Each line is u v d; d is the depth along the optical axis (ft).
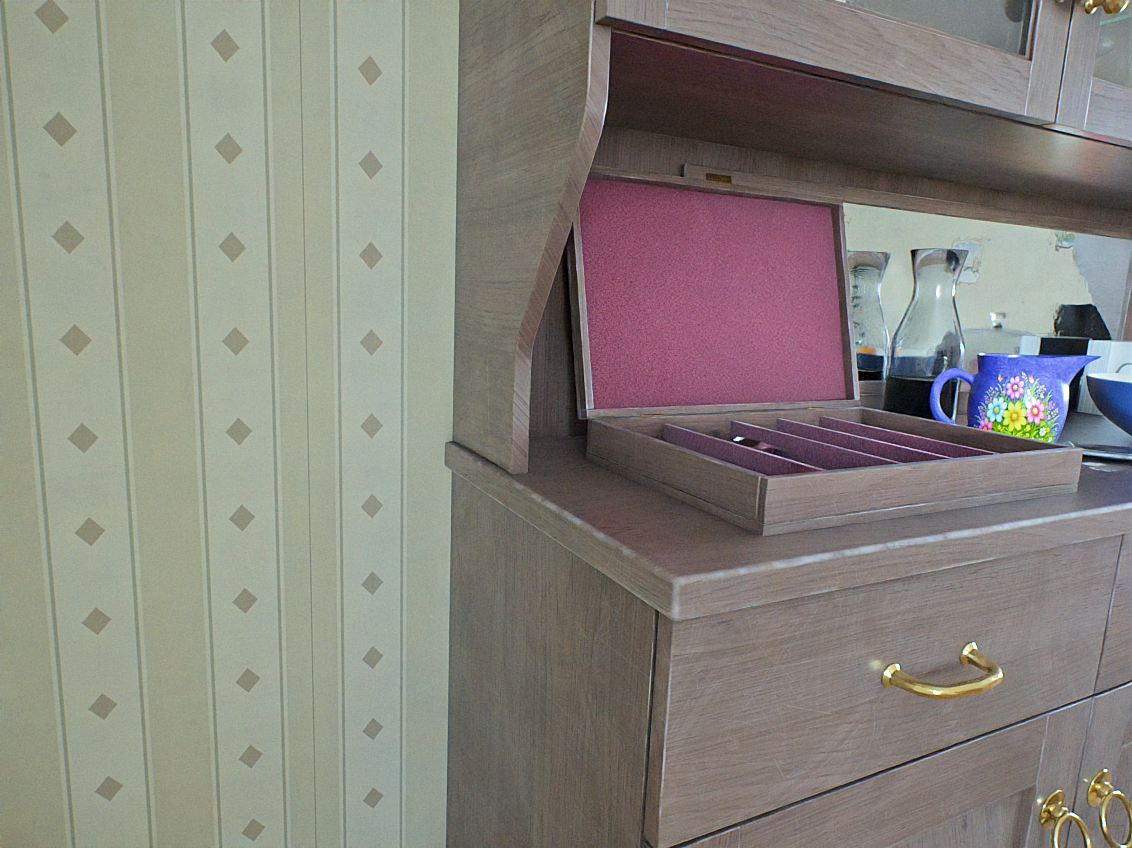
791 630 1.781
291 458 2.582
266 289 2.450
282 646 2.683
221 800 2.682
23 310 2.166
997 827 2.400
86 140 2.162
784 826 1.899
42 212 2.145
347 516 2.707
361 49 2.452
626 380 2.704
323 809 2.867
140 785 2.547
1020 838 2.480
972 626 2.118
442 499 2.863
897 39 2.152
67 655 2.376
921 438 2.620
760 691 1.770
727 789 1.778
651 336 2.766
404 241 2.625
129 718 2.493
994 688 2.226
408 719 2.964
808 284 3.141
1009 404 2.756
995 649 2.191
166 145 2.253
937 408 3.017
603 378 2.661
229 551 2.543
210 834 2.686
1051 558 2.241
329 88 2.429
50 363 2.218
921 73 2.218
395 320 2.660
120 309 2.274
